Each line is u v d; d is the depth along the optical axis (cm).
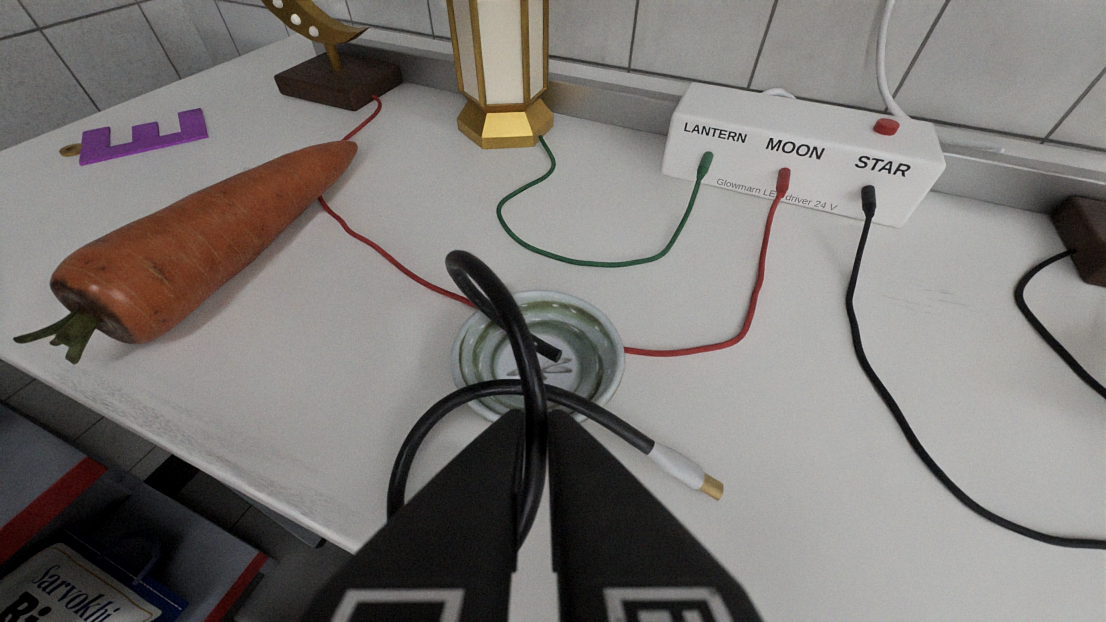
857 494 22.1
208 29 83.5
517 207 37.8
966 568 20.0
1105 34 40.3
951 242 35.3
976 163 37.4
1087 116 44.3
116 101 77.3
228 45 84.2
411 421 24.5
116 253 24.7
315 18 47.3
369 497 21.8
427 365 27.0
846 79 50.0
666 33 54.0
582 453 12.4
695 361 27.4
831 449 23.7
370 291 31.1
